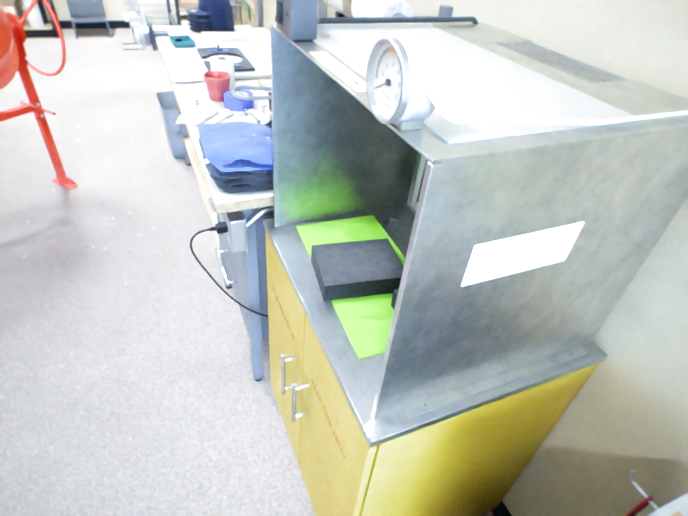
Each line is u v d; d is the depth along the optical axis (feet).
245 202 4.079
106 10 19.008
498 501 4.564
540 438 3.748
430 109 1.660
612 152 1.907
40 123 8.536
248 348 6.424
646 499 2.492
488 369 2.777
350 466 2.972
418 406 2.653
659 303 2.755
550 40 3.117
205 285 7.374
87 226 8.381
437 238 1.809
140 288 7.210
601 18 2.755
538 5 3.154
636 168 2.051
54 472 4.906
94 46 17.243
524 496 4.346
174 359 6.182
